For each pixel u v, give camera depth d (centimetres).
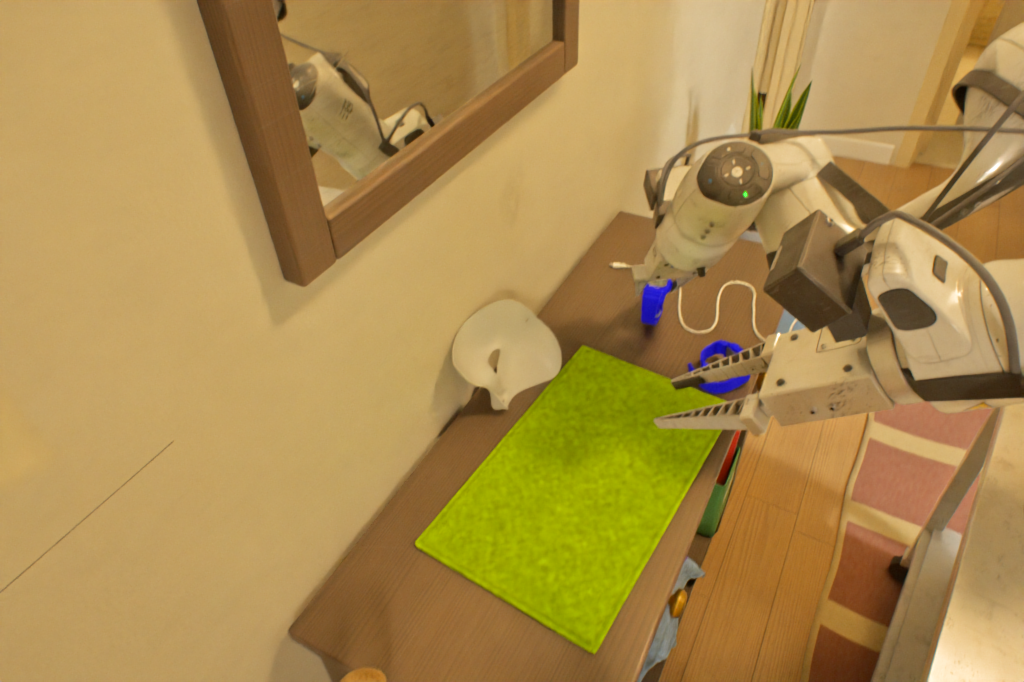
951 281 42.8
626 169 136.4
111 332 47.8
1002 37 67.1
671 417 60.2
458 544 81.5
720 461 89.5
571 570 78.4
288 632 75.1
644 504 84.6
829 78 298.1
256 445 64.1
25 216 40.8
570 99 103.5
